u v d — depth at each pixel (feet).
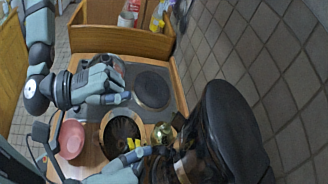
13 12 1.876
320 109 0.266
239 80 0.977
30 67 0.527
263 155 0.554
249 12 0.748
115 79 0.740
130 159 0.624
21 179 1.440
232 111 0.584
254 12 0.699
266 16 0.593
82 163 1.248
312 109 0.331
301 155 0.407
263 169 0.515
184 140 0.718
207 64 1.411
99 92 0.679
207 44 1.382
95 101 0.689
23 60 3.450
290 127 0.508
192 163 0.643
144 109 1.764
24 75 3.742
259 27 0.685
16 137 2.927
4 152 1.006
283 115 0.566
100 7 4.242
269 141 0.683
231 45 1.025
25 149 2.985
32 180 1.845
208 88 0.601
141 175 0.671
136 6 1.918
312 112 0.331
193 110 0.711
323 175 0.210
